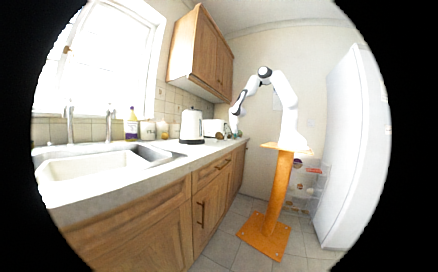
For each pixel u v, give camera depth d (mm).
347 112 519
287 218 897
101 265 91
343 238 329
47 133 220
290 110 668
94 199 104
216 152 471
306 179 1003
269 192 1241
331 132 751
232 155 836
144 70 784
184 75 718
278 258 486
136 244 181
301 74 978
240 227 857
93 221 113
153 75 761
